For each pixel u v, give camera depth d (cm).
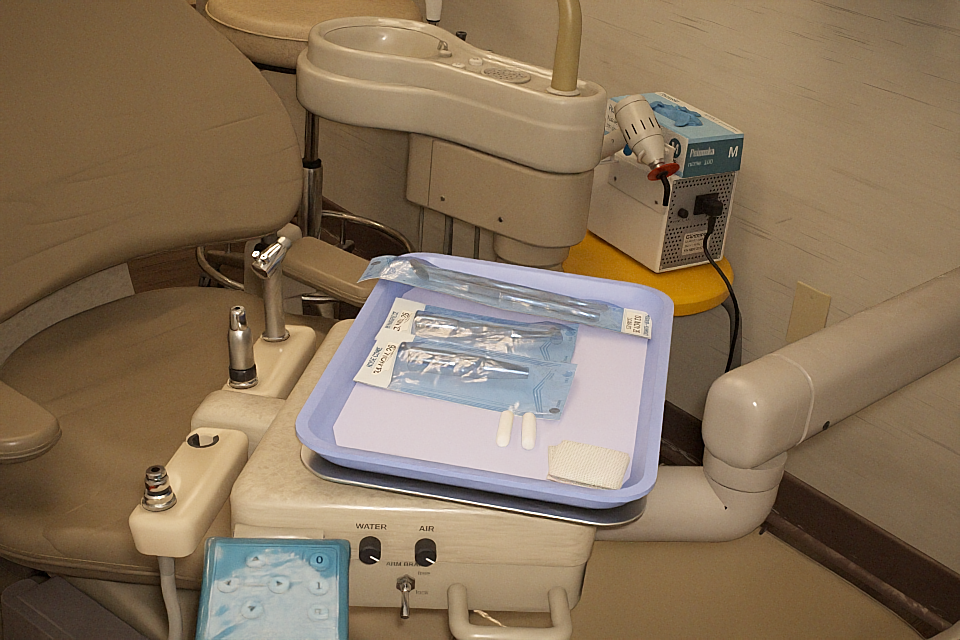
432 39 227.4
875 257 214.5
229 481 97.7
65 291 189.0
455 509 92.4
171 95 178.7
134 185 173.2
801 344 104.3
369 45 230.5
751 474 99.9
